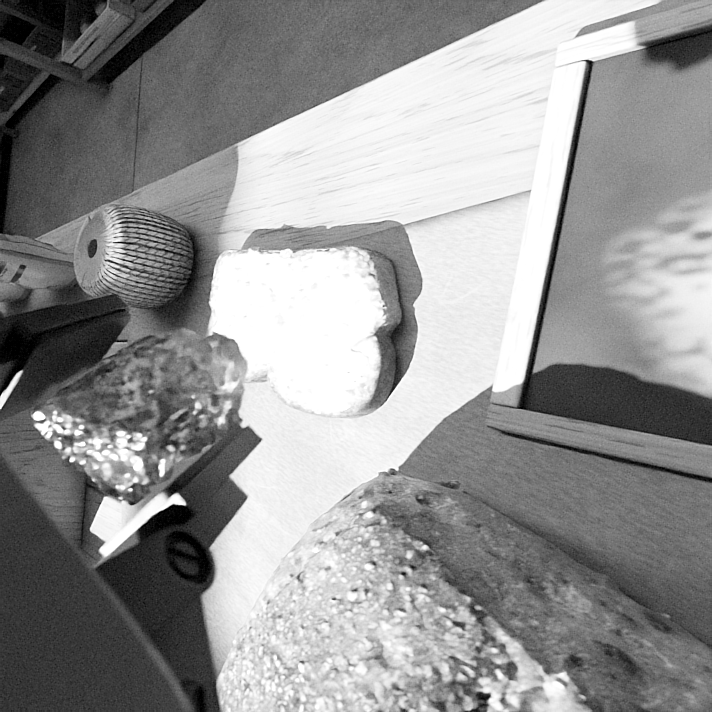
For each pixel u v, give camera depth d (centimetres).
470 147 21.4
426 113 23.1
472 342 20.7
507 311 19.7
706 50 15.2
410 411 22.6
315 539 19.1
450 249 21.8
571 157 18.0
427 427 21.9
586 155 17.6
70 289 53.5
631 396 16.1
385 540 16.4
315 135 28.5
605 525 16.6
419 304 22.7
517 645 12.9
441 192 22.3
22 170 298.9
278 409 29.1
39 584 5.1
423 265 22.7
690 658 12.0
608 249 16.9
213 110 156.0
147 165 185.1
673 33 15.7
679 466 14.8
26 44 234.7
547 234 18.2
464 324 21.0
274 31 136.6
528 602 13.6
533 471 18.5
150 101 187.1
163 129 178.3
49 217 257.9
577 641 12.6
